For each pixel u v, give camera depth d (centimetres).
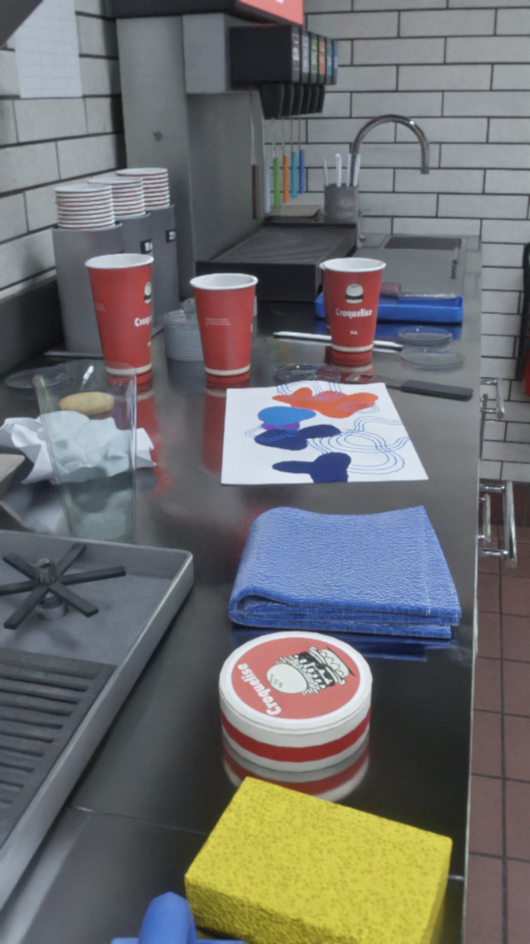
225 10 136.0
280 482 83.3
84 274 120.3
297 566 64.5
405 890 36.4
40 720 48.1
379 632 59.7
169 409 103.6
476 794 160.6
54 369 120.2
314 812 40.7
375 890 36.4
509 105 210.4
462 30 205.6
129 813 45.1
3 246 119.5
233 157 175.4
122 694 52.5
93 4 139.1
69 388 112.1
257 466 87.1
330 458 88.6
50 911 39.5
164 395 108.5
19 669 52.5
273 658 52.3
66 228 119.4
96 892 40.5
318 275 155.3
